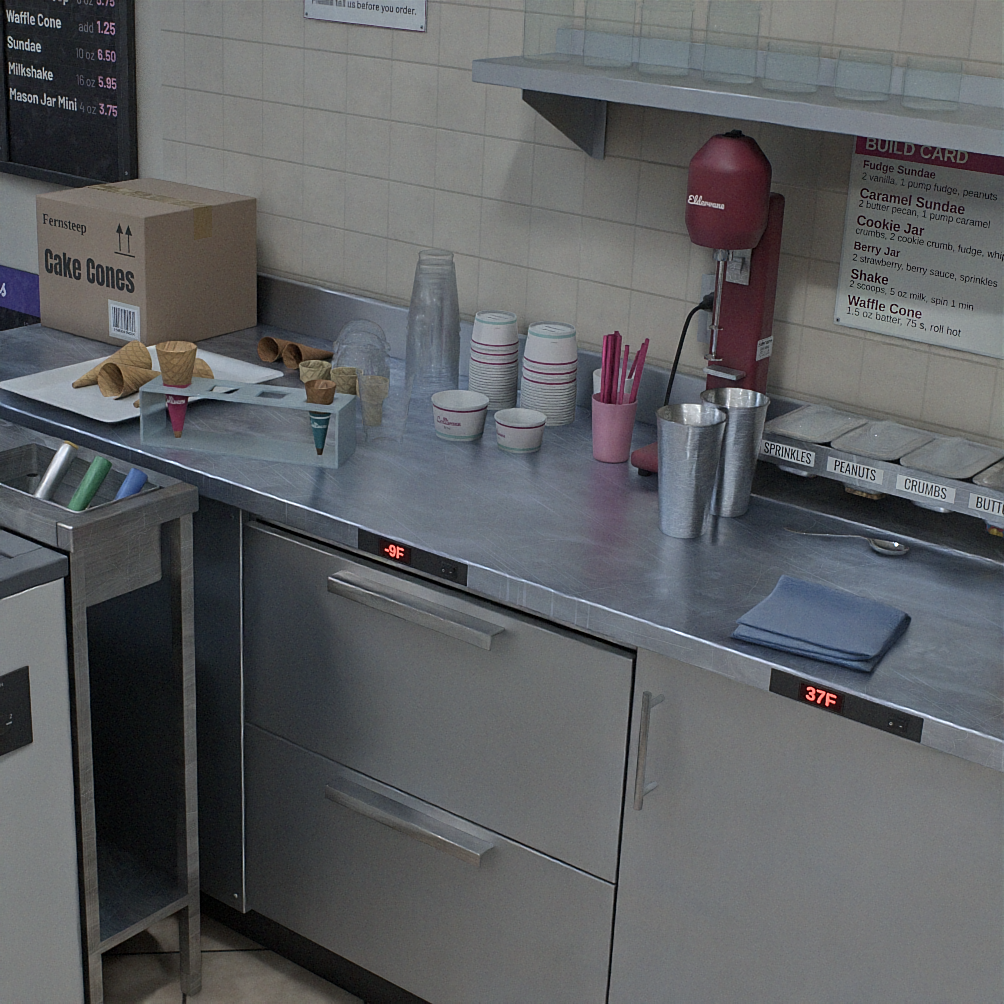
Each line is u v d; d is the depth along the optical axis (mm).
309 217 3390
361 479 2659
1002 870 2009
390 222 3266
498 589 2346
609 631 2246
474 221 3143
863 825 2111
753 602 2278
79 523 2433
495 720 2445
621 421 2757
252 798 2821
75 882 2594
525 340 3109
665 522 2488
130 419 2872
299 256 3432
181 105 3530
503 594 2342
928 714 1993
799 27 2661
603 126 2917
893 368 2709
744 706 2176
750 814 2212
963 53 2514
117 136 3648
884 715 2024
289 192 3406
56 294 3365
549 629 2347
